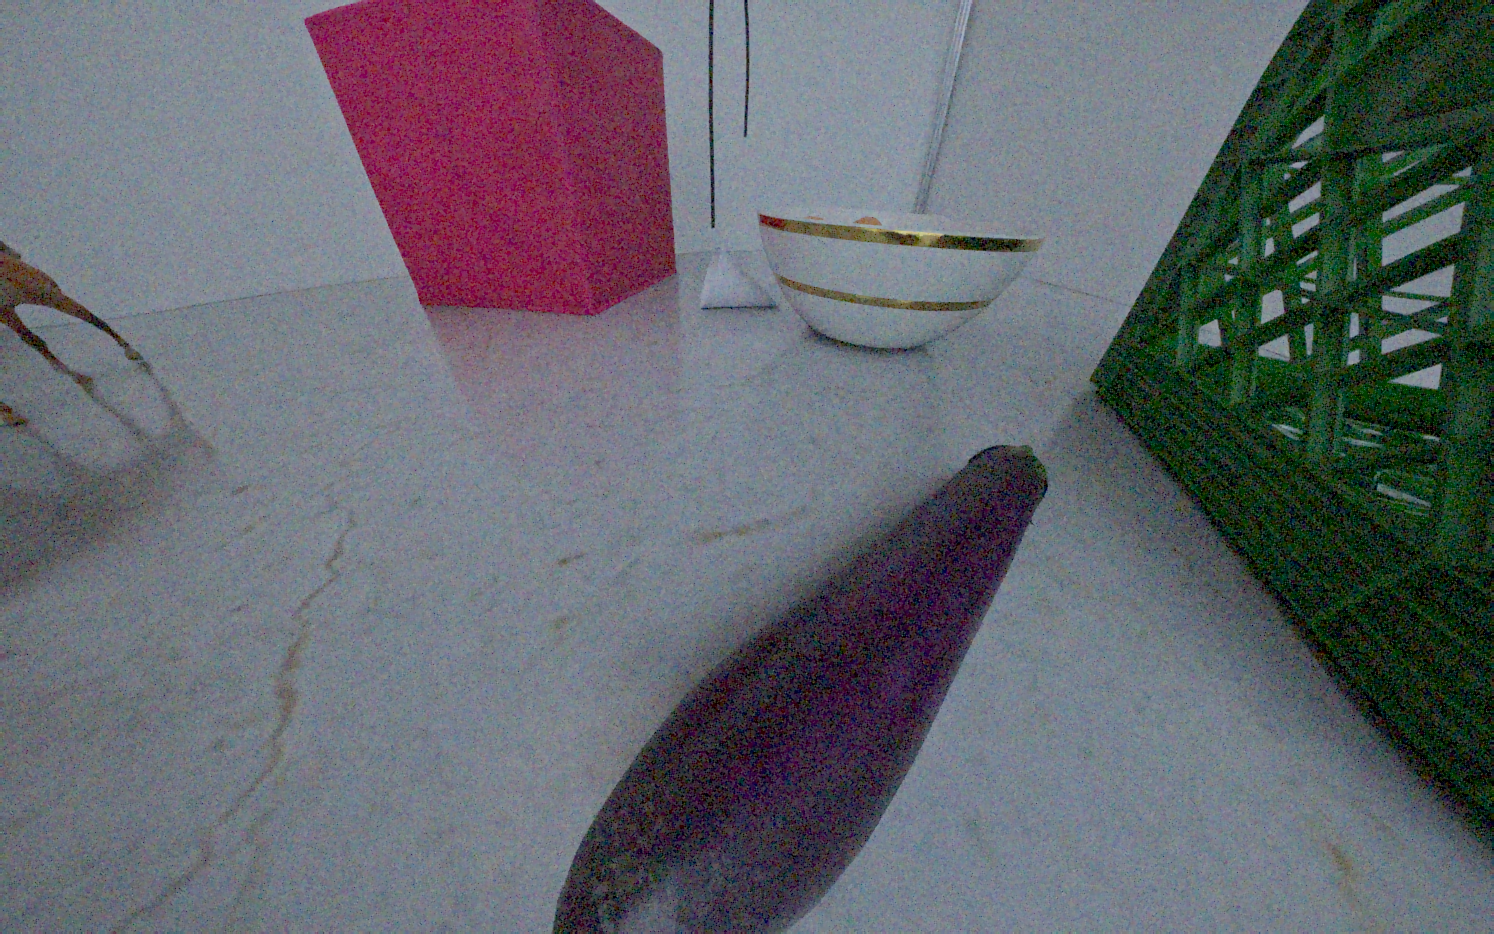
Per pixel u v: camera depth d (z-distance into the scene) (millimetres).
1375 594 108
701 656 124
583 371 300
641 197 466
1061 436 239
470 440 221
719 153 692
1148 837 85
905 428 241
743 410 254
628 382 285
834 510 180
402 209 385
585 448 216
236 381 291
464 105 312
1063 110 579
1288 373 244
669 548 160
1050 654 125
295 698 107
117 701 101
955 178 799
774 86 654
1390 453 109
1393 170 173
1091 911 75
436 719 106
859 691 77
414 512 173
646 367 307
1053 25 550
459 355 327
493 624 131
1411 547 101
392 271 613
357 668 116
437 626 129
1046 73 583
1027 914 76
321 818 85
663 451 215
